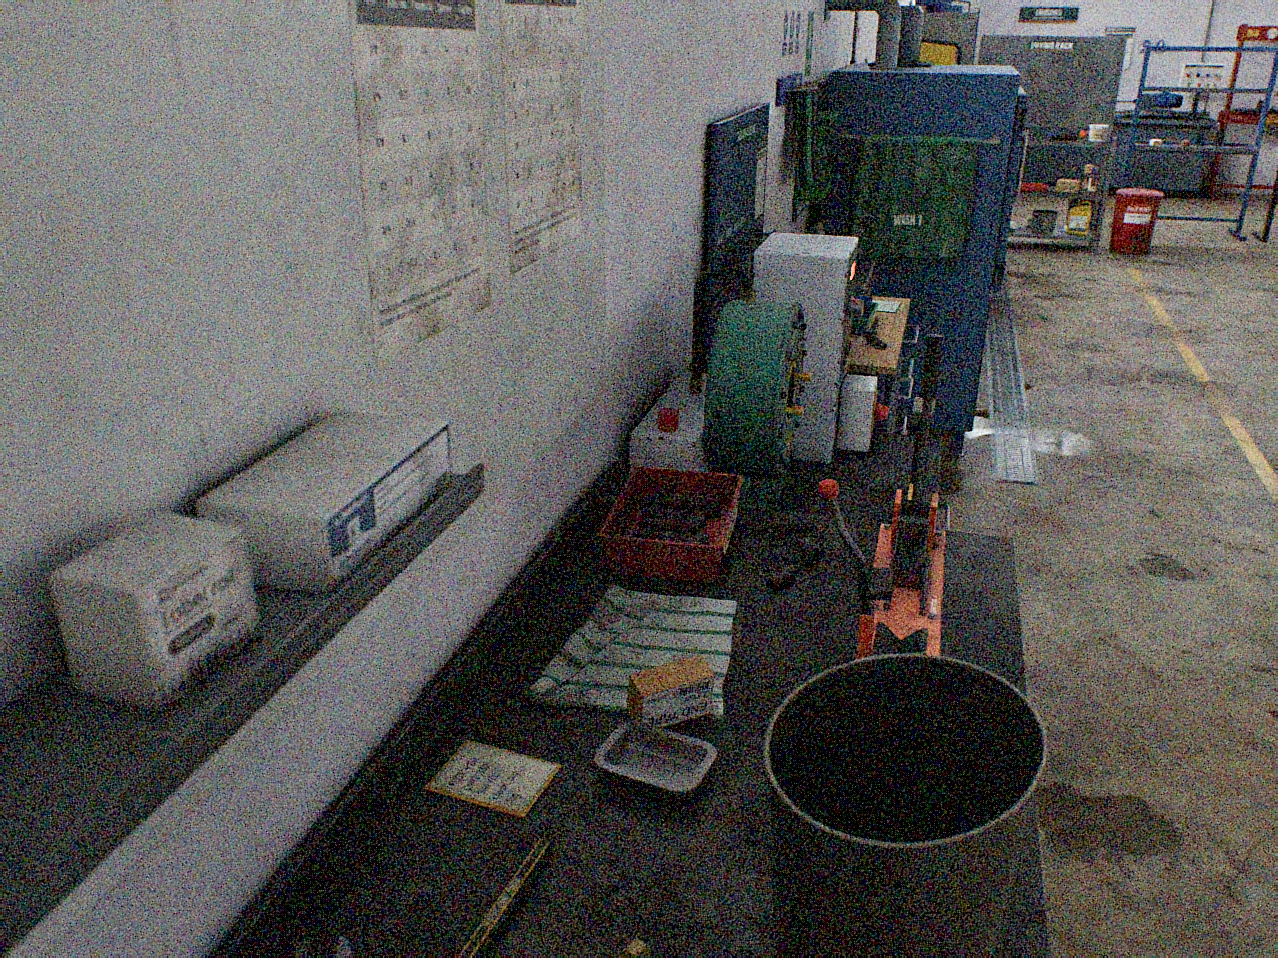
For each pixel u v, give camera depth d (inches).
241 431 35.12
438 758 51.16
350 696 45.57
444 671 54.84
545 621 62.86
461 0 46.73
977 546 72.14
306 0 35.87
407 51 42.71
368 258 41.63
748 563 69.71
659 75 80.98
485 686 56.70
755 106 120.58
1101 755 108.51
